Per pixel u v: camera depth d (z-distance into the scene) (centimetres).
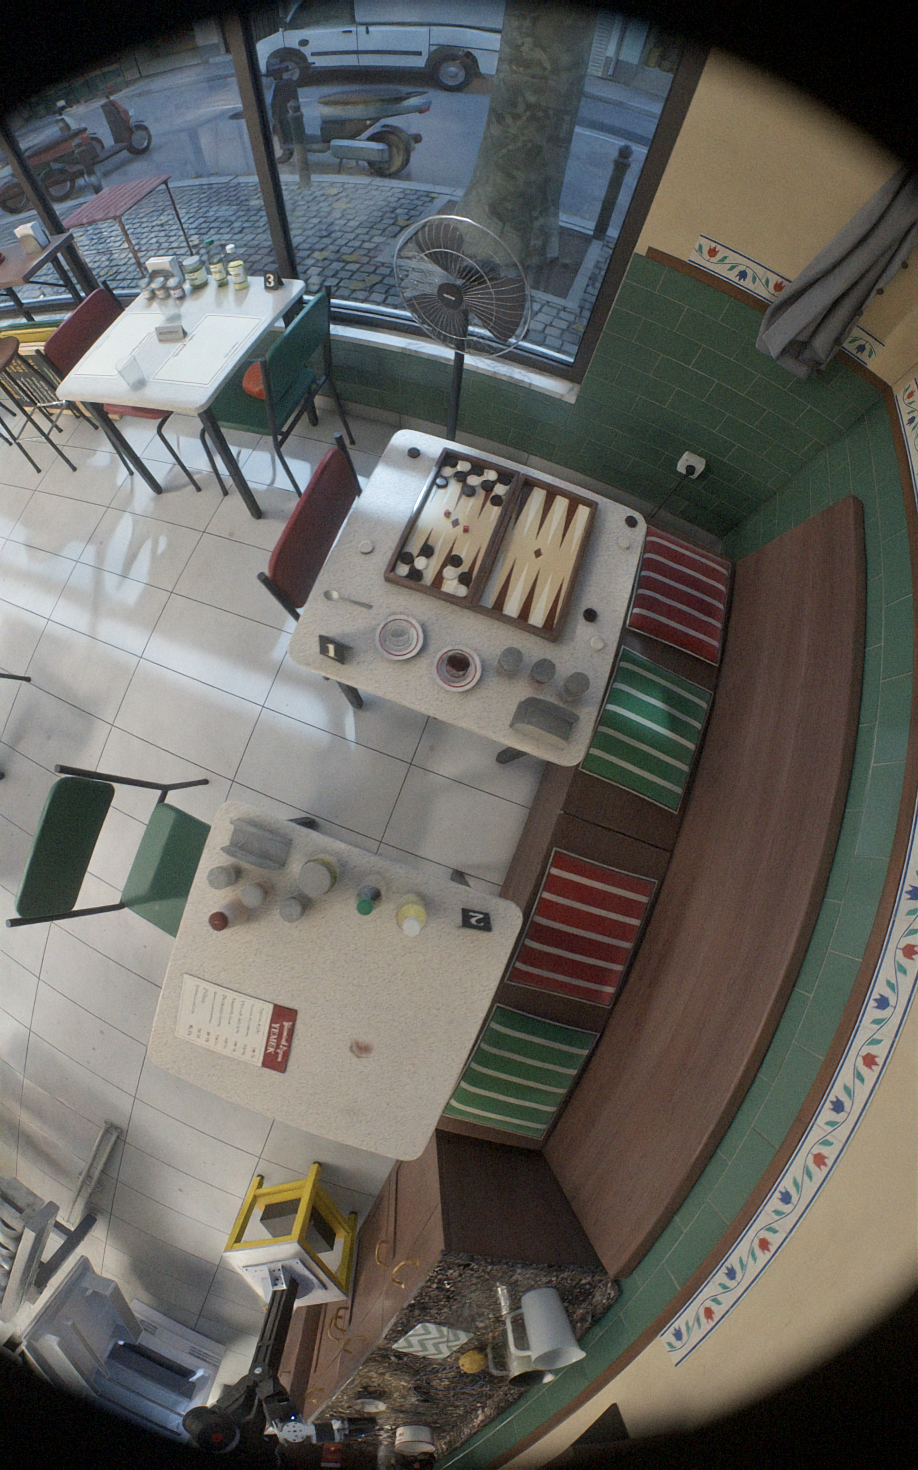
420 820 172.4
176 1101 153.1
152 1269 134.9
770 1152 57.8
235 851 92.5
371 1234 124.0
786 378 98.9
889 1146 37.2
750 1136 64.6
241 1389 47.0
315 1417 55.5
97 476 190.8
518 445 182.9
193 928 94.4
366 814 172.2
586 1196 89.2
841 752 82.3
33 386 173.2
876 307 62.2
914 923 53.7
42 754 171.8
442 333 105.5
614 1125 97.1
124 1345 104.3
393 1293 79.1
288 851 97.2
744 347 97.3
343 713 177.0
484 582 103.5
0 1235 73.5
